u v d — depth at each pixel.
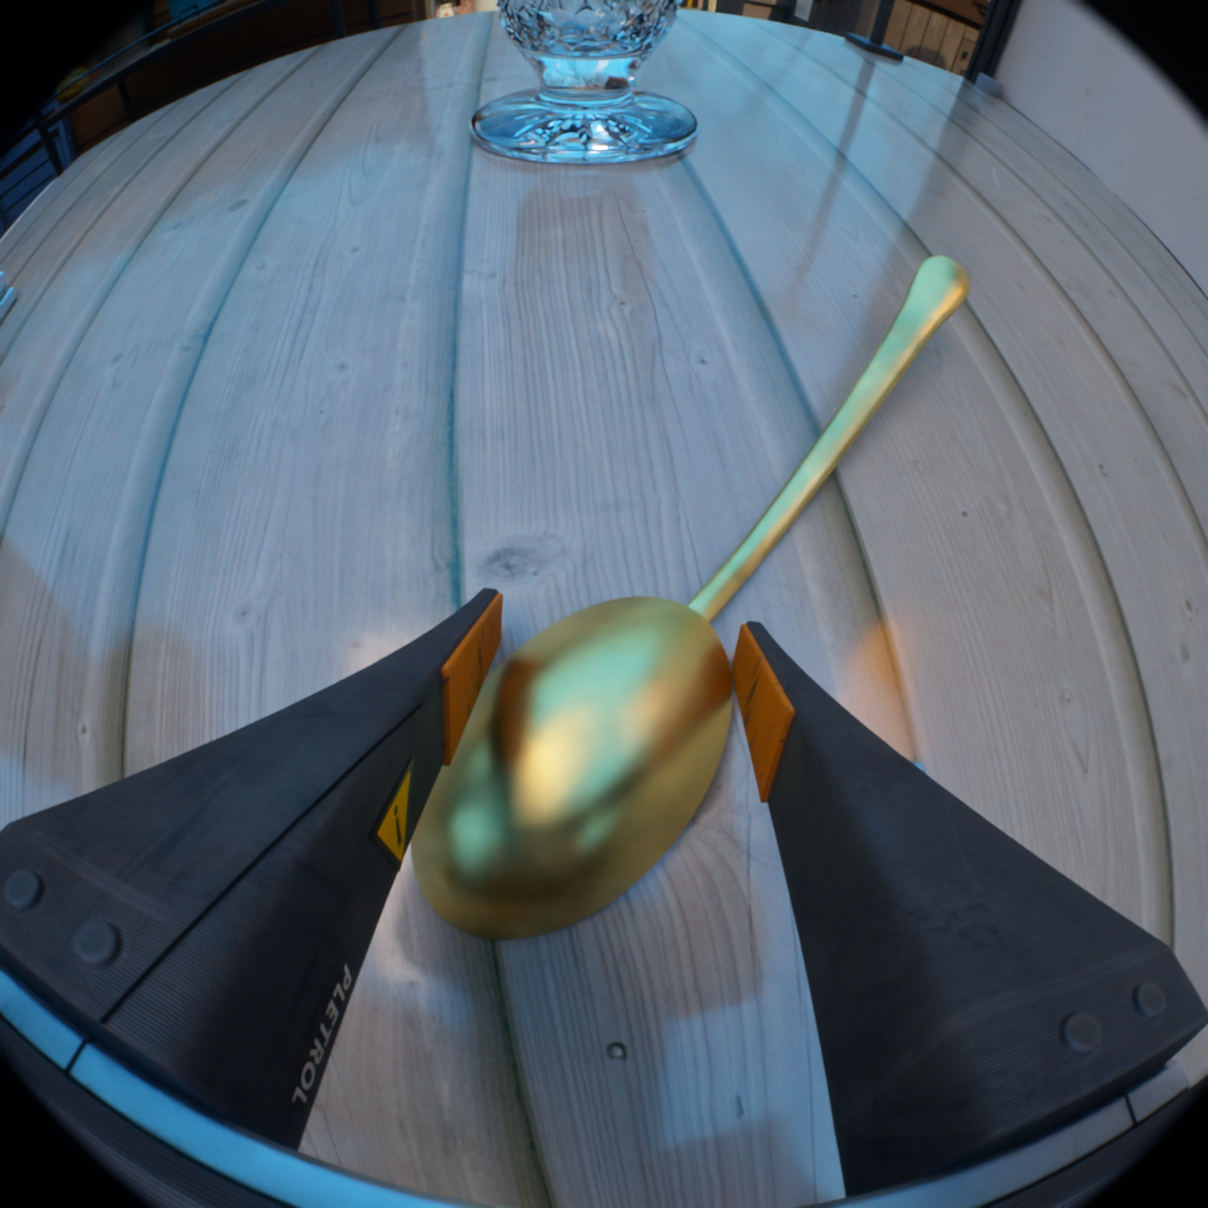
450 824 0.104
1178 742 0.130
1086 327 0.211
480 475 0.150
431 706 0.081
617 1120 0.093
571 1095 0.095
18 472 0.147
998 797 0.124
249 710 0.123
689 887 0.115
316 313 0.174
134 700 0.120
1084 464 0.170
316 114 0.264
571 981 0.106
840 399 0.168
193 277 0.187
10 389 0.166
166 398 0.159
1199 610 0.151
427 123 0.243
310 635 0.131
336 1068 0.092
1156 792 0.124
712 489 0.152
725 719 0.119
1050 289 0.219
